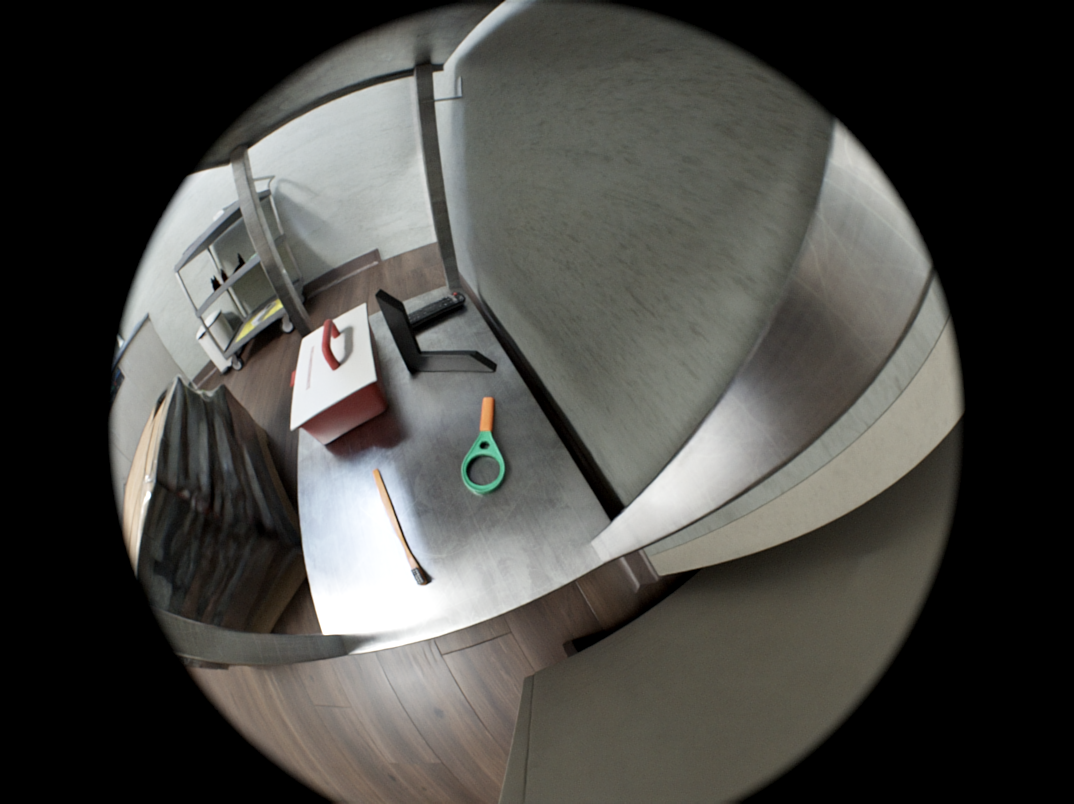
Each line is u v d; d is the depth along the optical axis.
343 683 0.289
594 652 0.277
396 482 0.365
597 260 0.242
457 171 0.469
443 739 0.250
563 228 0.262
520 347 0.600
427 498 0.354
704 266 0.141
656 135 0.099
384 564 0.299
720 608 0.188
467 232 0.612
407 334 0.408
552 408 0.558
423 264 1.207
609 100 0.098
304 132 0.359
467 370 0.477
